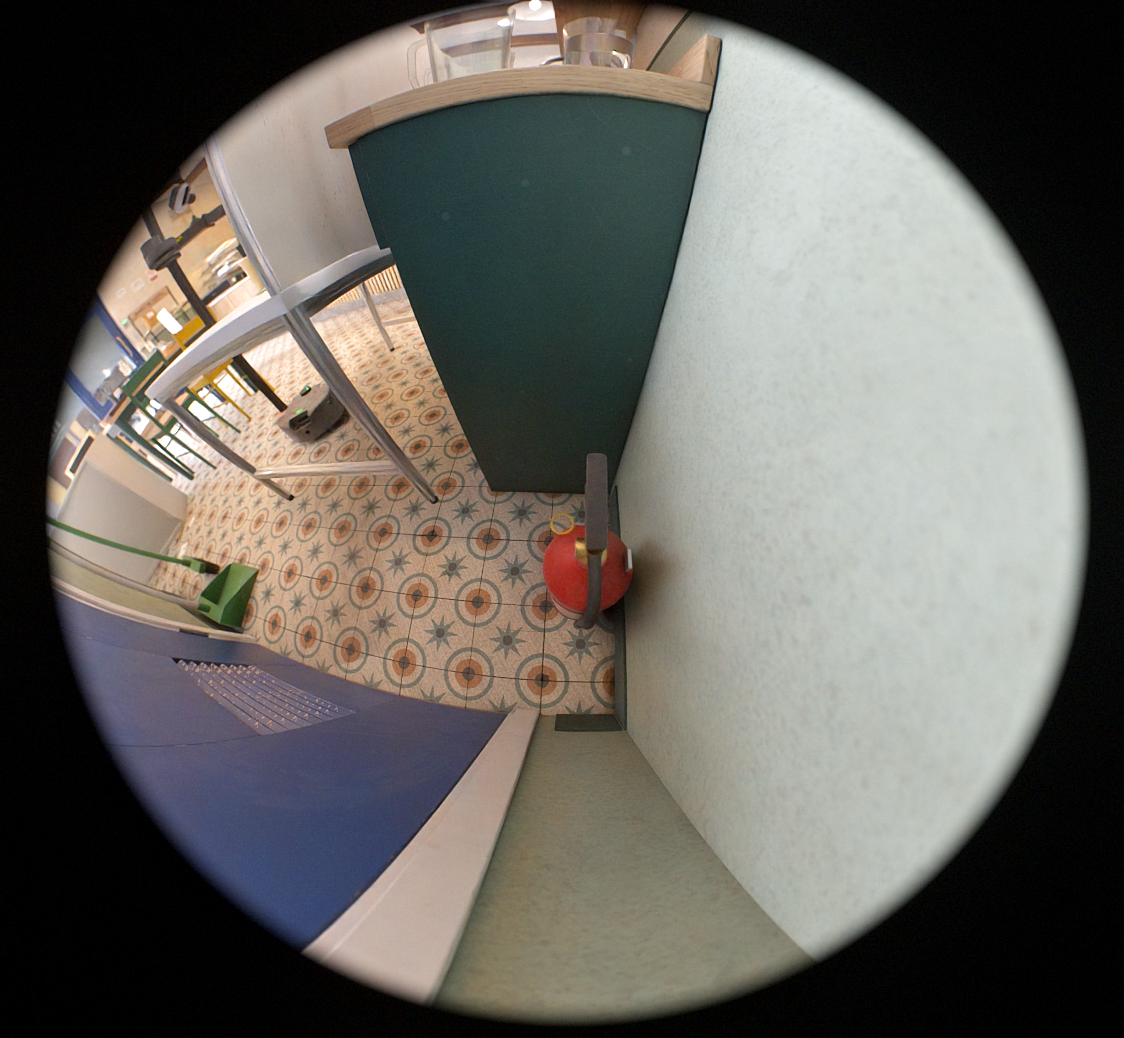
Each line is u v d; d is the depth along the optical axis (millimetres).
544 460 693
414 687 552
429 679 566
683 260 244
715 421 222
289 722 235
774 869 56
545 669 594
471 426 576
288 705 283
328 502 824
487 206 206
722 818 123
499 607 670
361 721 329
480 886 83
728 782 135
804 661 107
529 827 164
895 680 54
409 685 553
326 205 195
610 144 142
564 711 544
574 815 187
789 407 130
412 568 715
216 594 573
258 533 744
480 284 301
